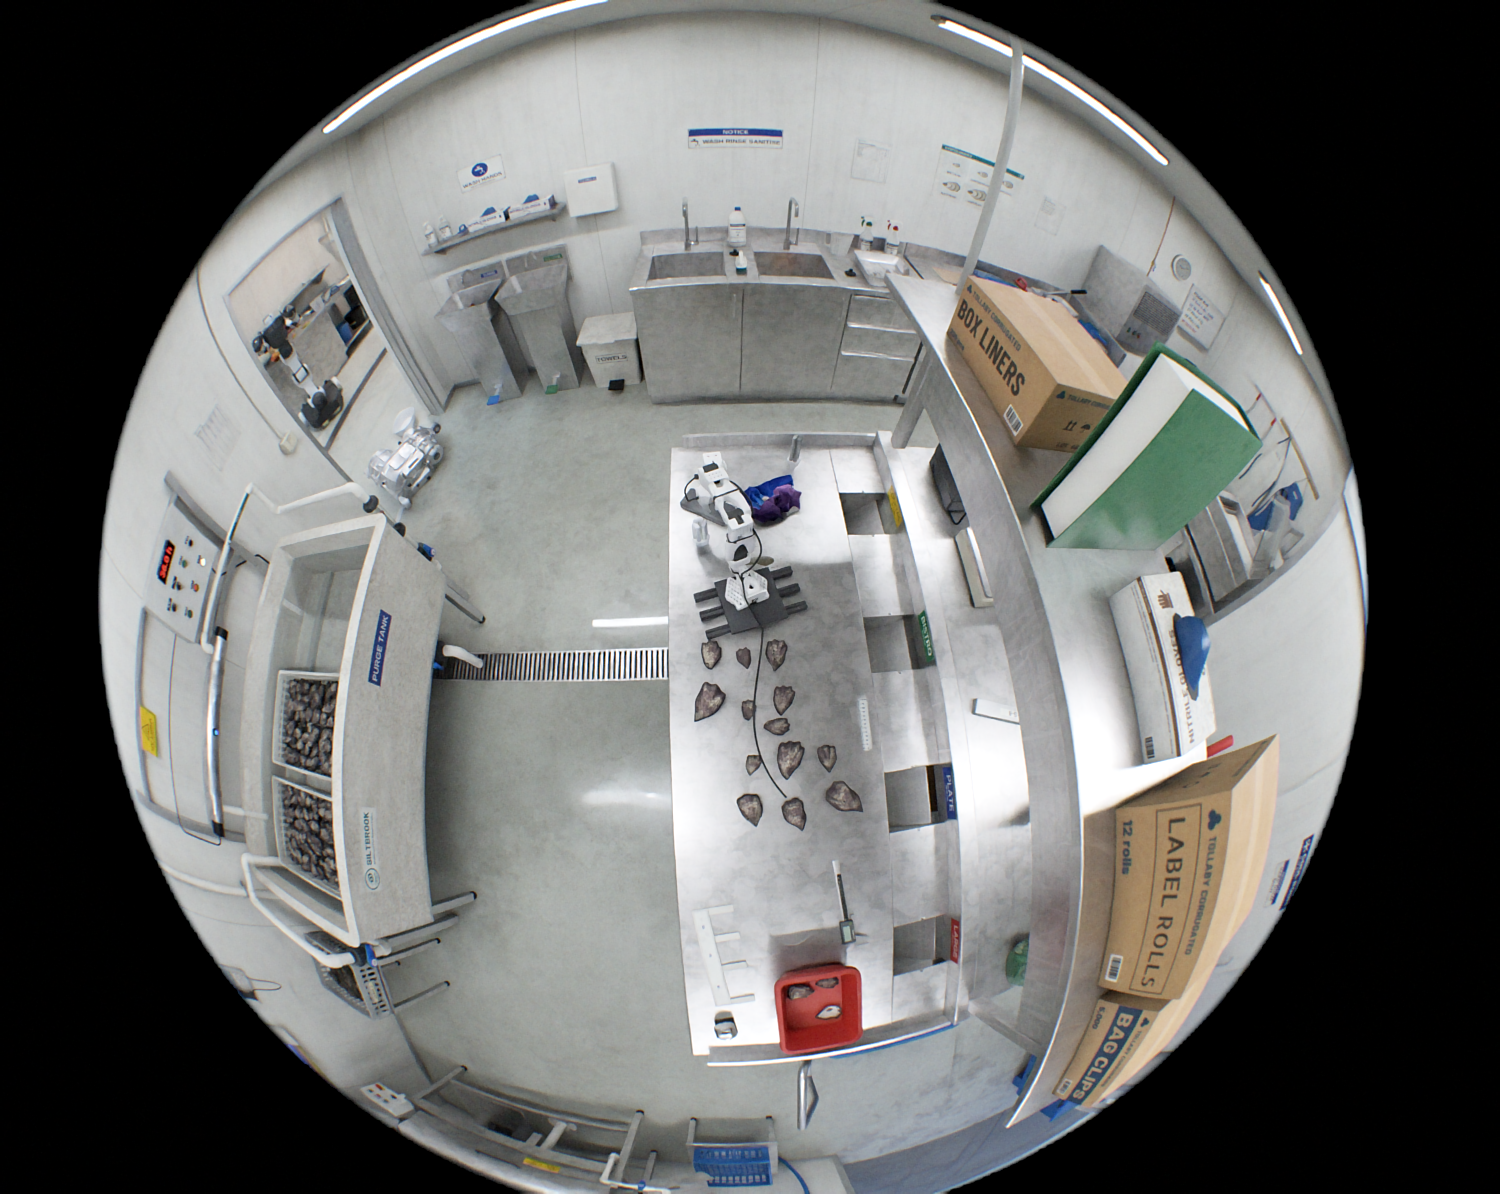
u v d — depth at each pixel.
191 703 0.593
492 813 1.687
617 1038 1.253
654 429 2.552
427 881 1.184
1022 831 0.889
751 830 0.917
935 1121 0.815
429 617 1.511
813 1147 0.821
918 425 2.617
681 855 0.892
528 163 1.333
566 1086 1.049
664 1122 0.966
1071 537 0.465
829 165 1.543
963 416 0.607
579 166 1.446
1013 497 0.523
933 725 1.010
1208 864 0.167
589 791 1.755
